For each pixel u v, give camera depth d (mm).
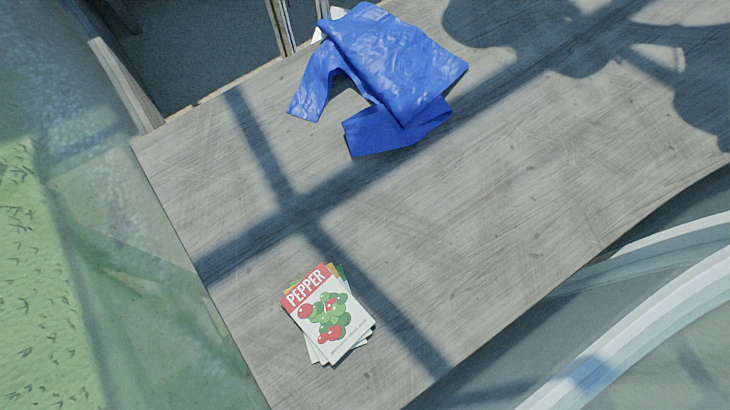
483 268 564
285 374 520
